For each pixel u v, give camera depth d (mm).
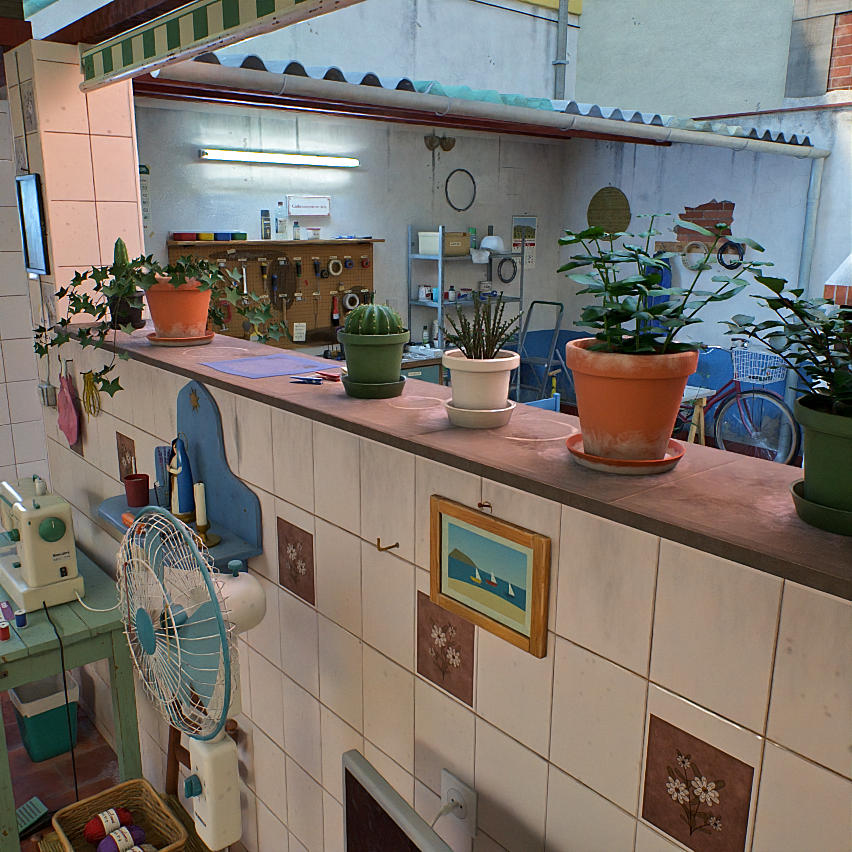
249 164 5520
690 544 928
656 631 1006
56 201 2580
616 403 1097
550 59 7099
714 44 6309
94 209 2657
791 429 6115
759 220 6127
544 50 7034
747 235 6216
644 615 1016
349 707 1607
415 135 6343
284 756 1865
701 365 6682
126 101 2656
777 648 885
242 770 2064
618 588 1041
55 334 2705
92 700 3050
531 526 1145
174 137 5165
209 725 1384
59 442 2862
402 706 1462
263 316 2201
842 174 5631
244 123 5442
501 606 1206
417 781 1462
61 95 2531
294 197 5767
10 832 2247
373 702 1535
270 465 1703
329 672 1646
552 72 7143
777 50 5955
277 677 1831
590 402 1124
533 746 1212
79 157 2598
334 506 1535
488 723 1286
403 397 1602
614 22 6949
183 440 1993
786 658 879
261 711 1923
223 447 1852
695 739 986
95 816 2100
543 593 1126
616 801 1101
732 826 964
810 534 909
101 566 2708
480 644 1269
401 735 1479
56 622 2263
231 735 1955
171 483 1944
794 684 876
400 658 1443
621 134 4300
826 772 864
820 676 853
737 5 6127
